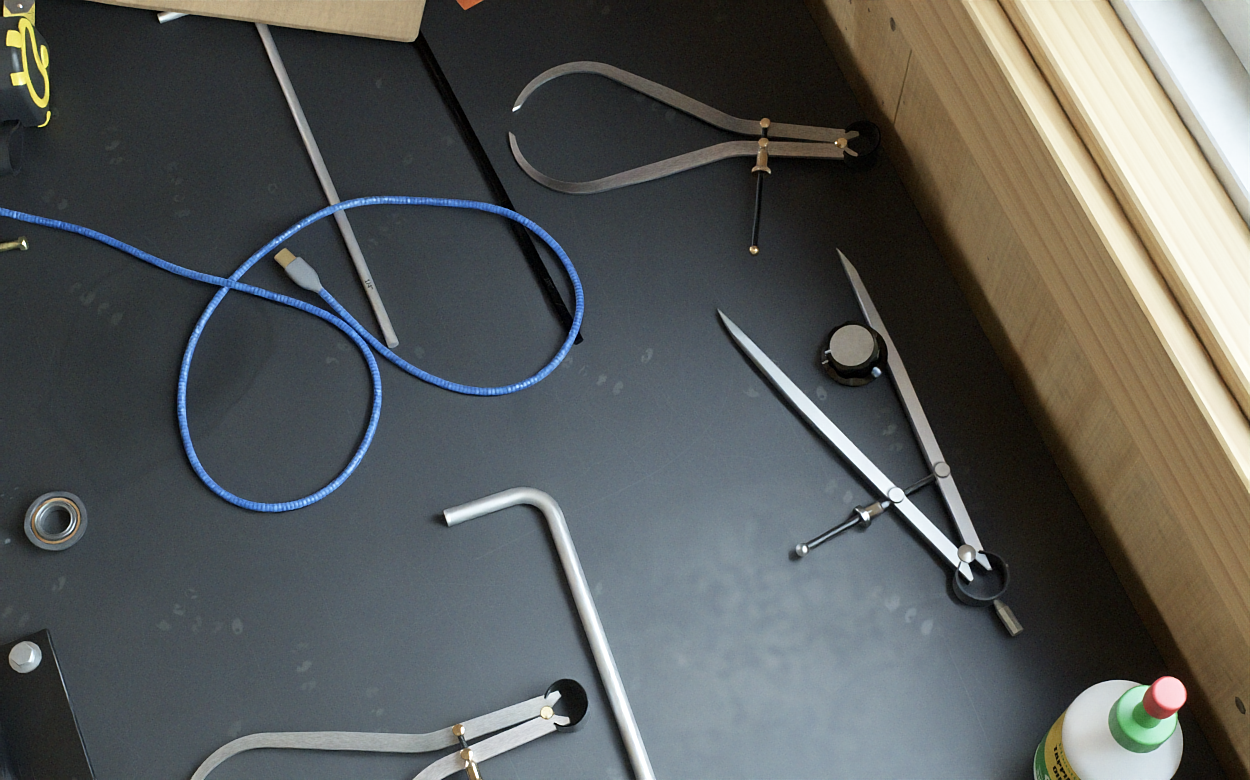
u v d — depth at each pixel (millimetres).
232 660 1037
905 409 1089
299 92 1176
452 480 1078
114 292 1123
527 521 1068
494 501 1063
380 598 1051
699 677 1034
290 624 1045
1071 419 1071
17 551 1061
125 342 1110
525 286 1125
